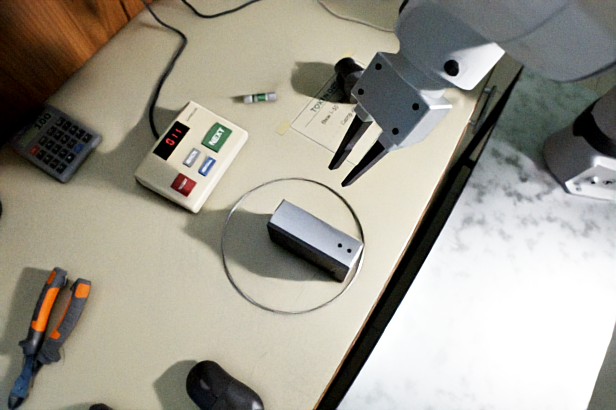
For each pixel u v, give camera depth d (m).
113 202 0.546
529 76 0.830
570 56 0.172
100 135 0.585
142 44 0.670
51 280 0.471
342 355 0.464
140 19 0.698
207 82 0.630
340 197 0.546
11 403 0.433
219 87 0.625
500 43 0.191
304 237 0.455
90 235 0.526
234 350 0.467
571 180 0.700
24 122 0.606
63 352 0.463
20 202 0.547
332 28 0.678
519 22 0.166
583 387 0.575
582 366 0.587
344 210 0.538
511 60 1.645
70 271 0.505
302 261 0.511
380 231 0.526
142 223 0.533
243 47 0.660
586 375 0.582
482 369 0.591
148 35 0.679
